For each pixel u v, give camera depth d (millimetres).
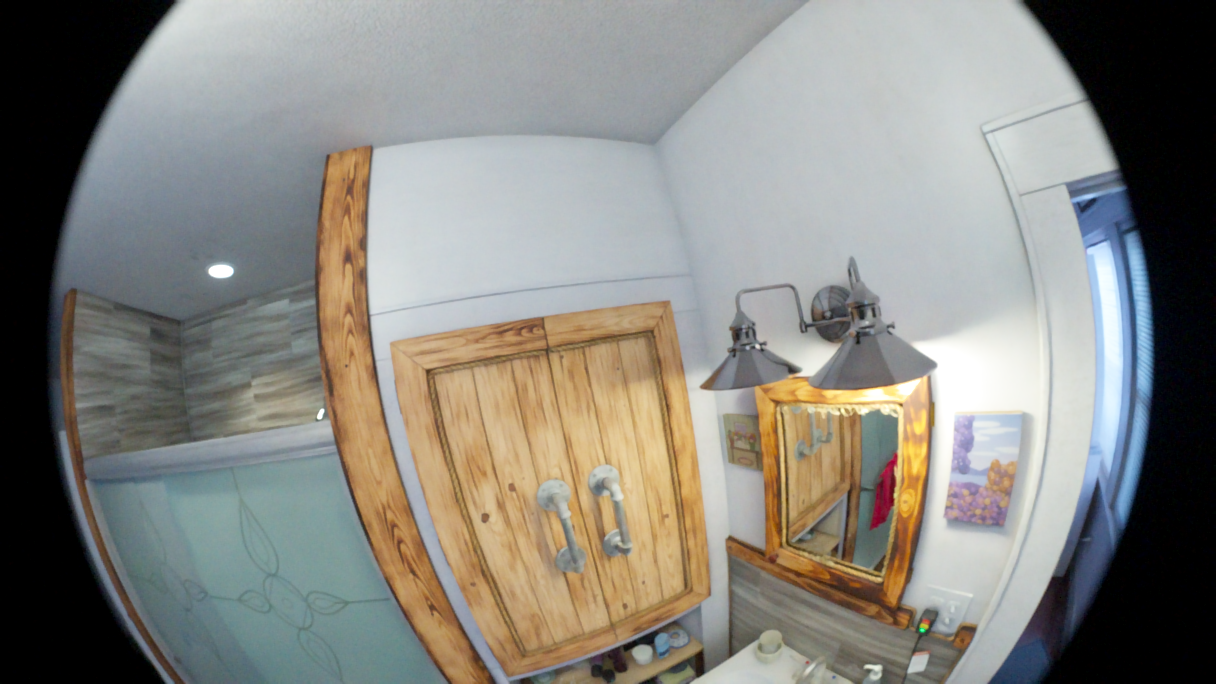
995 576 186
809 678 491
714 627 909
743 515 879
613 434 789
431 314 682
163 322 671
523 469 704
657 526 816
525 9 370
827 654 516
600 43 494
